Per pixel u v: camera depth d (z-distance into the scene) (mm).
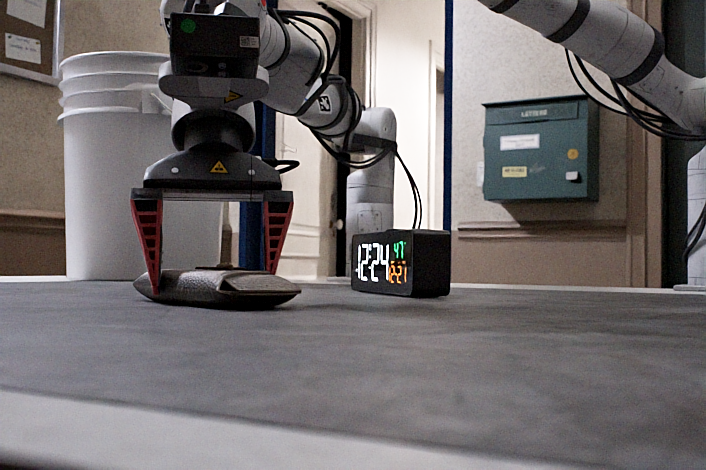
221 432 152
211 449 138
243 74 600
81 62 1244
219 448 139
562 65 2466
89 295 722
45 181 2337
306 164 3828
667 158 2379
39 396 189
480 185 2575
